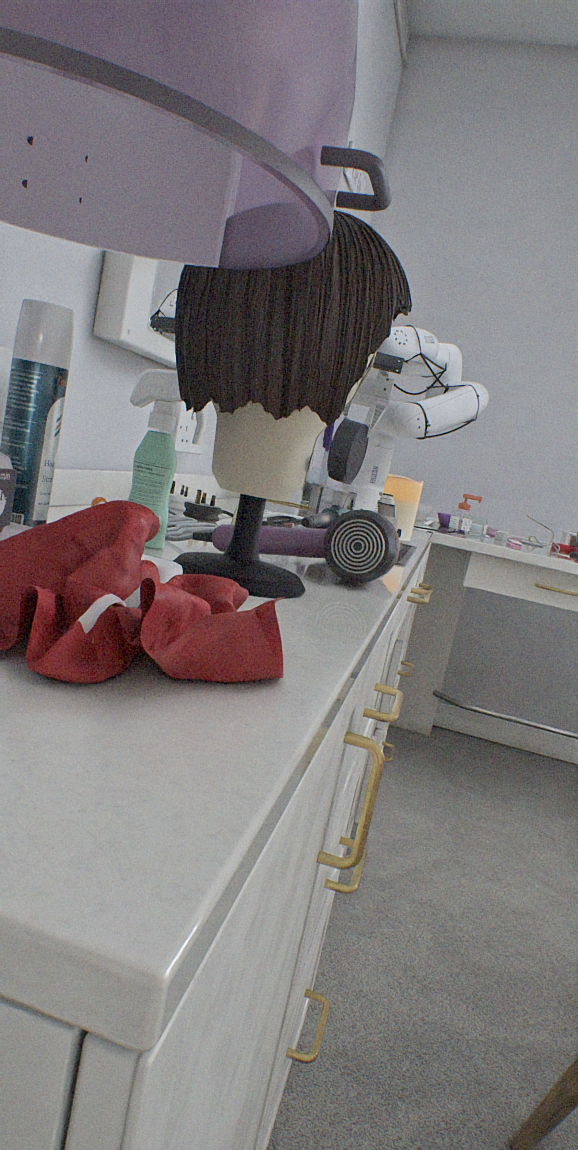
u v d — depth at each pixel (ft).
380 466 5.867
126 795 0.897
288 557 3.195
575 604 6.576
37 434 2.214
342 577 2.760
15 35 0.936
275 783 1.012
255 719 1.230
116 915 0.677
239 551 2.368
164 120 1.866
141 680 1.306
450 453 9.016
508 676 9.151
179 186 1.893
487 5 7.799
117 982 0.622
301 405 2.066
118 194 1.913
